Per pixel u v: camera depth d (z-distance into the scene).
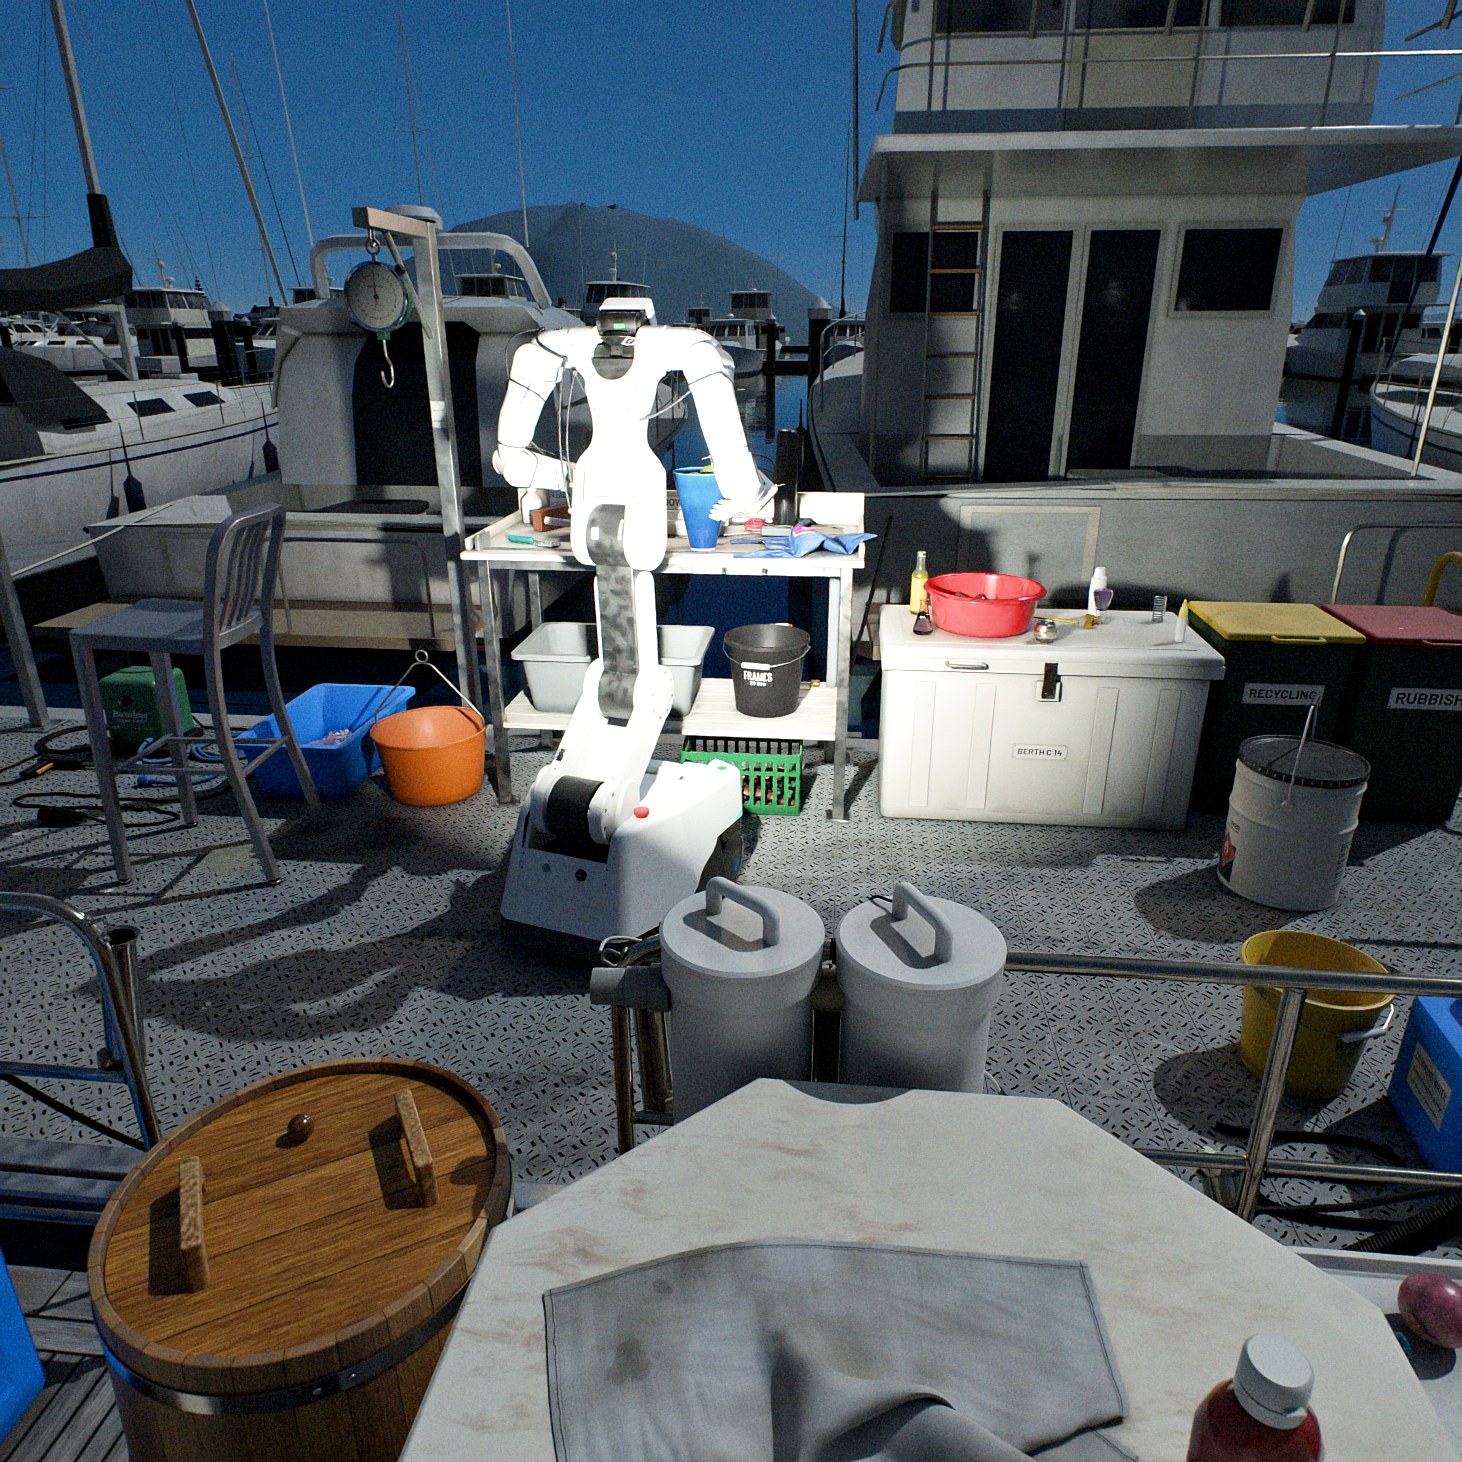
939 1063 1.091
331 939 2.719
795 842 3.229
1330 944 2.248
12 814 3.425
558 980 2.546
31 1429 1.508
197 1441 0.983
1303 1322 0.815
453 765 3.425
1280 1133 2.039
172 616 2.954
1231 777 3.351
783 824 3.347
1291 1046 1.249
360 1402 1.002
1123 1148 0.988
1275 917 2.814
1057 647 3.152
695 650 3.678
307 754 3.436
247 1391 0.958
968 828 3.318
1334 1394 0.760
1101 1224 0.904
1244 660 3.194
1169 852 3.164
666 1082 1.415
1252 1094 2.164
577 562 3.159
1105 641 3.201
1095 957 1.247
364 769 3.650
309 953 2.658
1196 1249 0.879
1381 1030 2.045
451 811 3.441
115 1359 0.991
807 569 3.090
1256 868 2.857
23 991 2.507
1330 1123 2.098
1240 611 3.390
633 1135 1.420
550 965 2.607
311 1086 1.319
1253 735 3.287
